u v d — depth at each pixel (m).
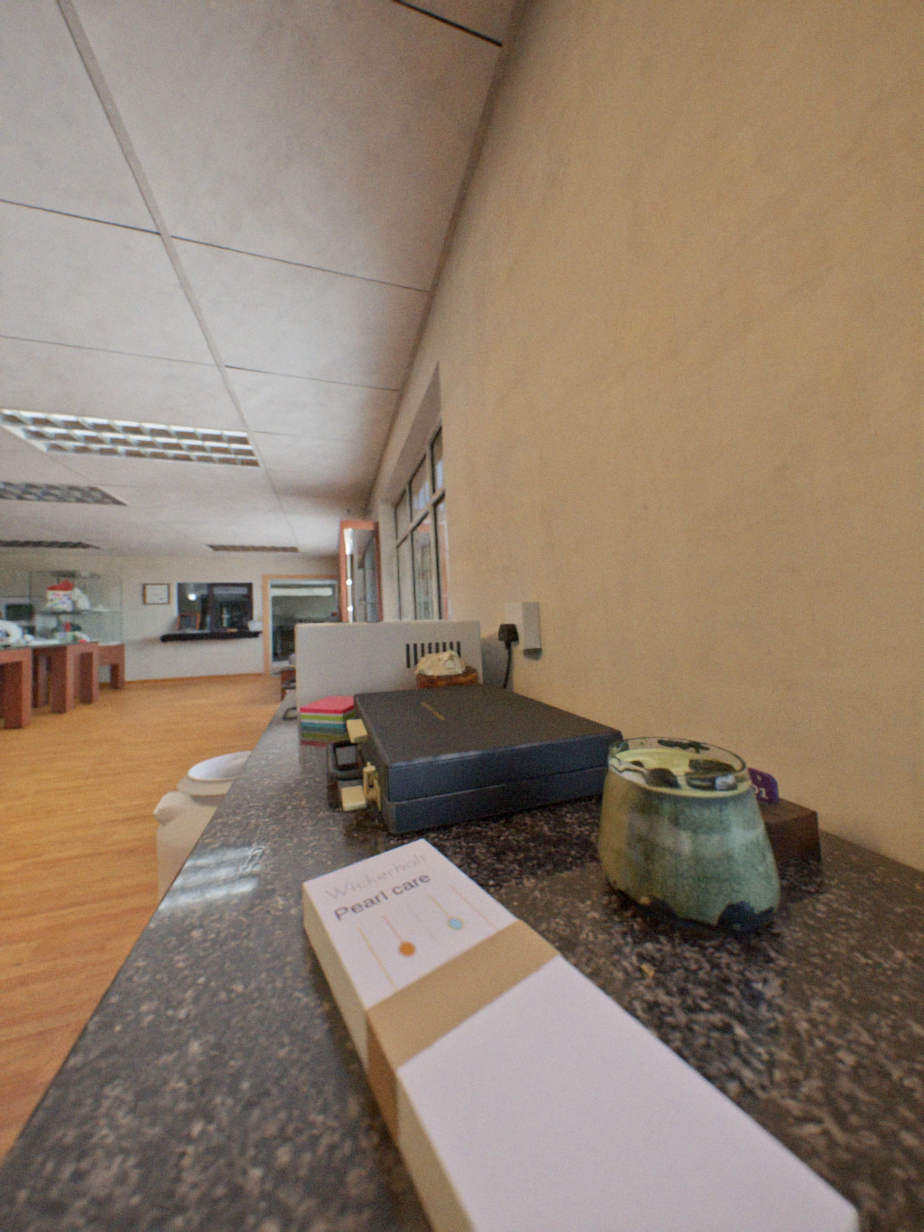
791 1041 0.151
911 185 0.257
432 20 0.726
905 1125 0.126
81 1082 0.145
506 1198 0.097
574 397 0.609
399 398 1.960
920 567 0.258
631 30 0.478
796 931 0.203
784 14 0.323
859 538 0.287
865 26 0.276
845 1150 0.121
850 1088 0.136
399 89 0.819
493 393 0.899
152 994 0.178
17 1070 0.788
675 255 0.429
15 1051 0.823
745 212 0.357
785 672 0.337
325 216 1.071
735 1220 0.093
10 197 1.002
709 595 0.403
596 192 0.547
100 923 1.173
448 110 0.856
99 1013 0.170
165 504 3.565
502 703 0.496
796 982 0.175
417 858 0.236
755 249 0.350
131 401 1.922
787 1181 0.099
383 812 0.319
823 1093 0.135
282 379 1.784
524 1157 0.105
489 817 0.327
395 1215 0.110
